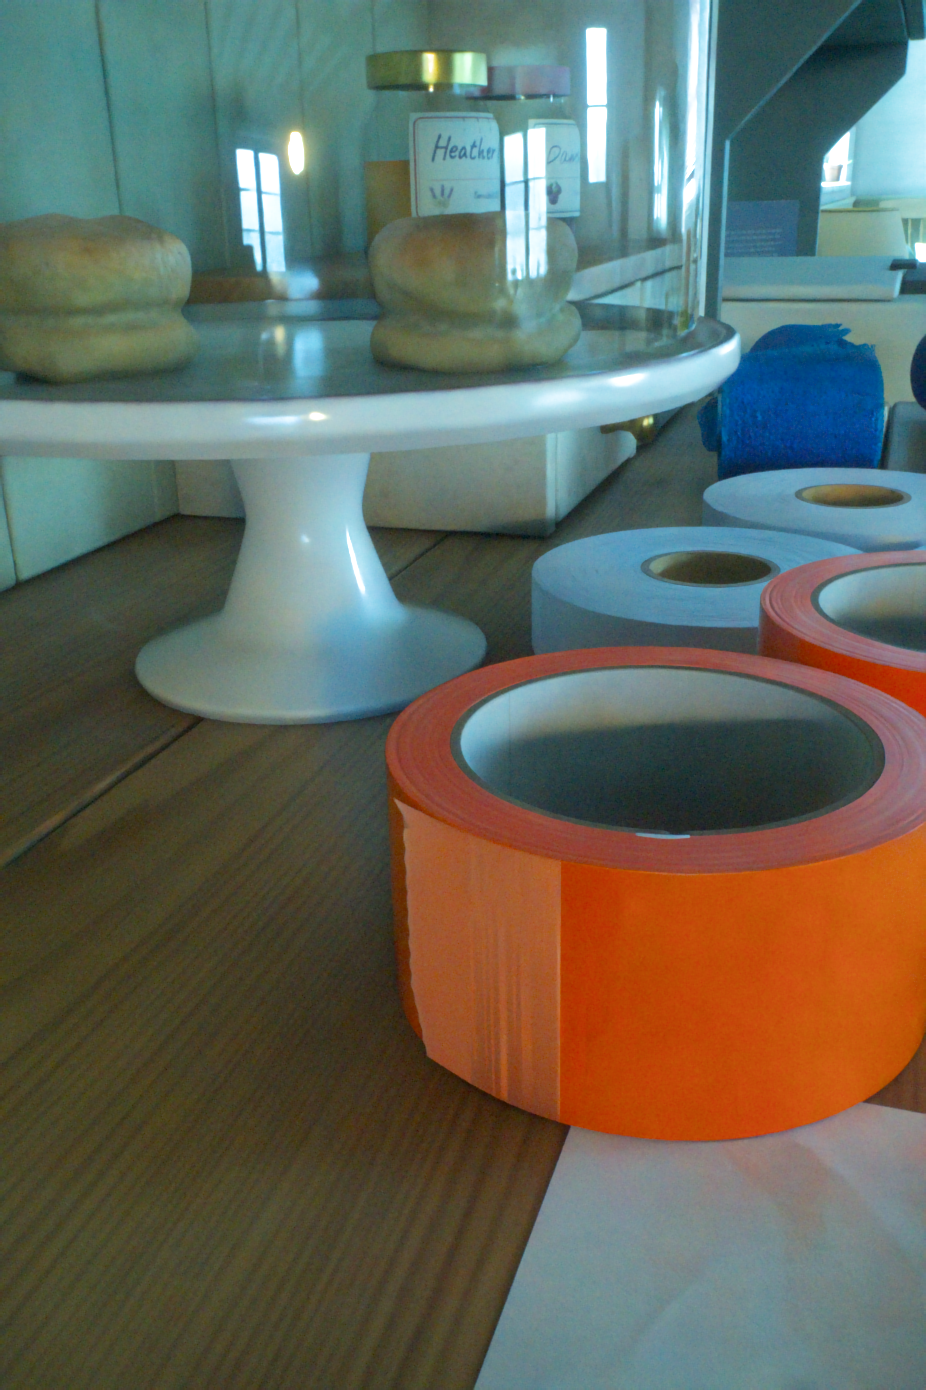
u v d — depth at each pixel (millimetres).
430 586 515
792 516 499
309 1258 193
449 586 514
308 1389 172
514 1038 217
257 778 350
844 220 3032
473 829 210
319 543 405
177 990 258
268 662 399
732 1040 206
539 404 293
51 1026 248
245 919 282
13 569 521
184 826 324
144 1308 185
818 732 262
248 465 396
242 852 311
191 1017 249
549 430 300
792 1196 202
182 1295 187
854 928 206
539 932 207
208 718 391
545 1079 216
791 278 1107
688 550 456
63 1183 208
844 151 6016
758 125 1841
